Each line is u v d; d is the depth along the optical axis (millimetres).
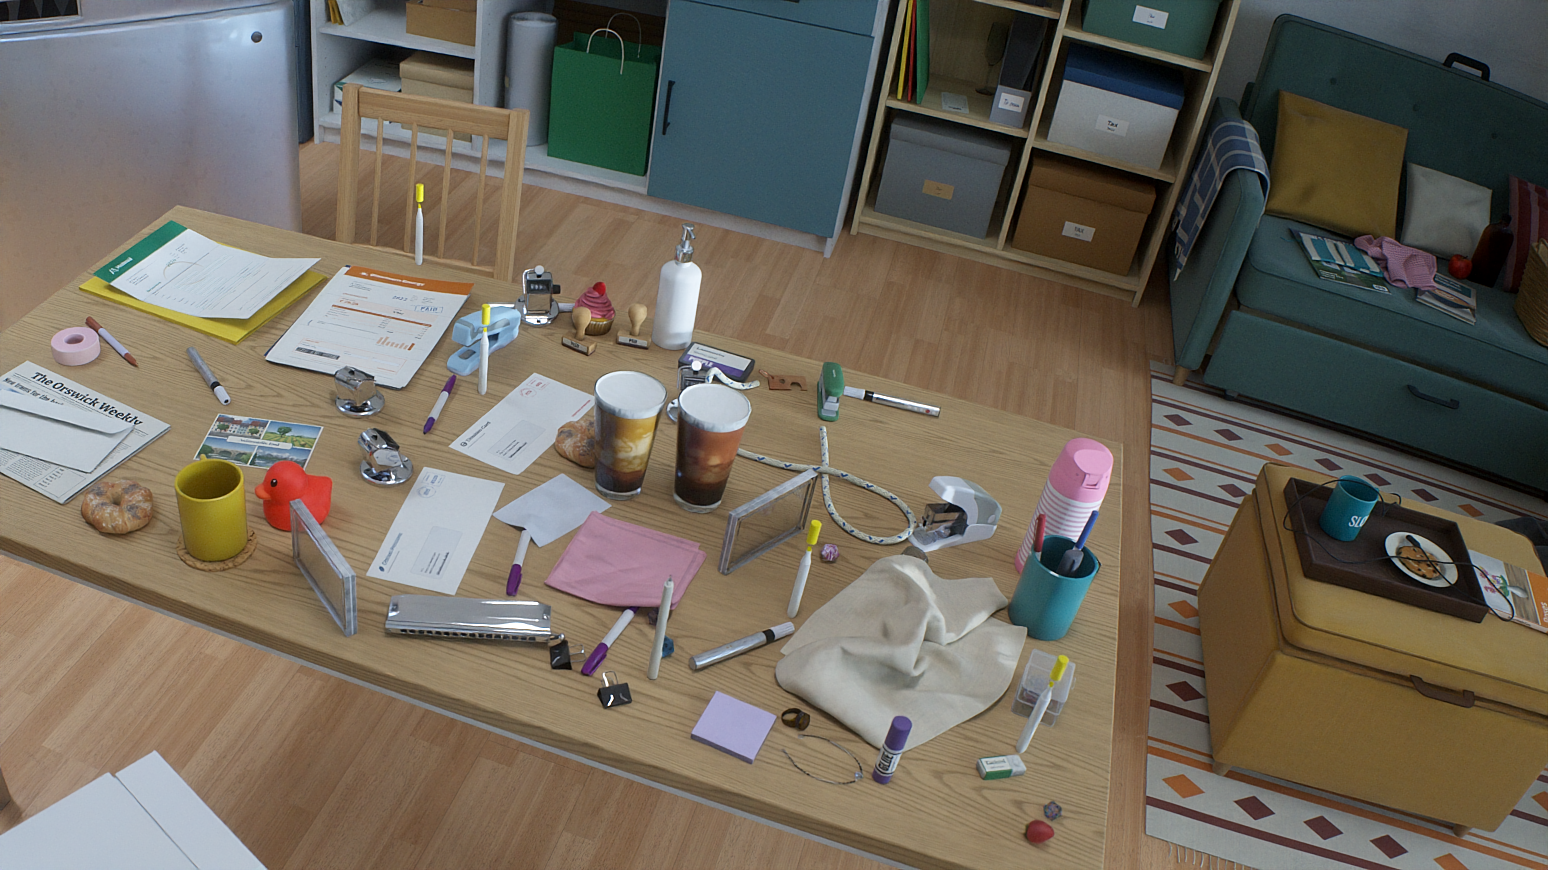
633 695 1361
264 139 2817
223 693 2320
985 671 1400
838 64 3369
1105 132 3424
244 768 2188
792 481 1514
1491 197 3122
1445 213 3088
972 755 1310
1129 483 2945
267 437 1686
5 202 2697
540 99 3954
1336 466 3046
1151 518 2837
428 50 3875
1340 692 2003
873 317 3483
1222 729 2179
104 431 1652
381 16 4070
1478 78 3017
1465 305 2869
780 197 3669
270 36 2676
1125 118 3376
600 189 3941
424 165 4107
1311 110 3179
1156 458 3025
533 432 1719
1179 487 2935
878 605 1455
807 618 1463
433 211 3850
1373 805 2181
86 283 1972
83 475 1600
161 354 1833
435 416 1723
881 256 3772
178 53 2604
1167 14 3160
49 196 2710
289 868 2035
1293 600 2004
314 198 3890
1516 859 2067
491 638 1401
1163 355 3426
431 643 1408
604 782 2201
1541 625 1933
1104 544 1591
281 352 1833
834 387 1747
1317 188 3127
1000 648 1429
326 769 2196
